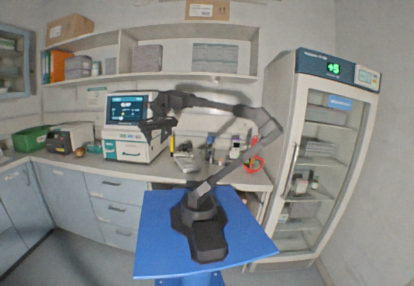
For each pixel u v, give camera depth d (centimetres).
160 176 85.9
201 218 48.3
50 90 133.6
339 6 85.3
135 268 33.6
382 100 64.9
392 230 50.2
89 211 102.5
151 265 35.4
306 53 59.0
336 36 99.2
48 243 103.9
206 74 96.2
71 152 108.4
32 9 90.1
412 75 42.7
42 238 103.2
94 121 135.4
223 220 54.1
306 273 102.0
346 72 58.8
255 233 48.9
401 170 51.7
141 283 94.7
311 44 106.3
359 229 74.3
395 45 48.7
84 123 122.3
